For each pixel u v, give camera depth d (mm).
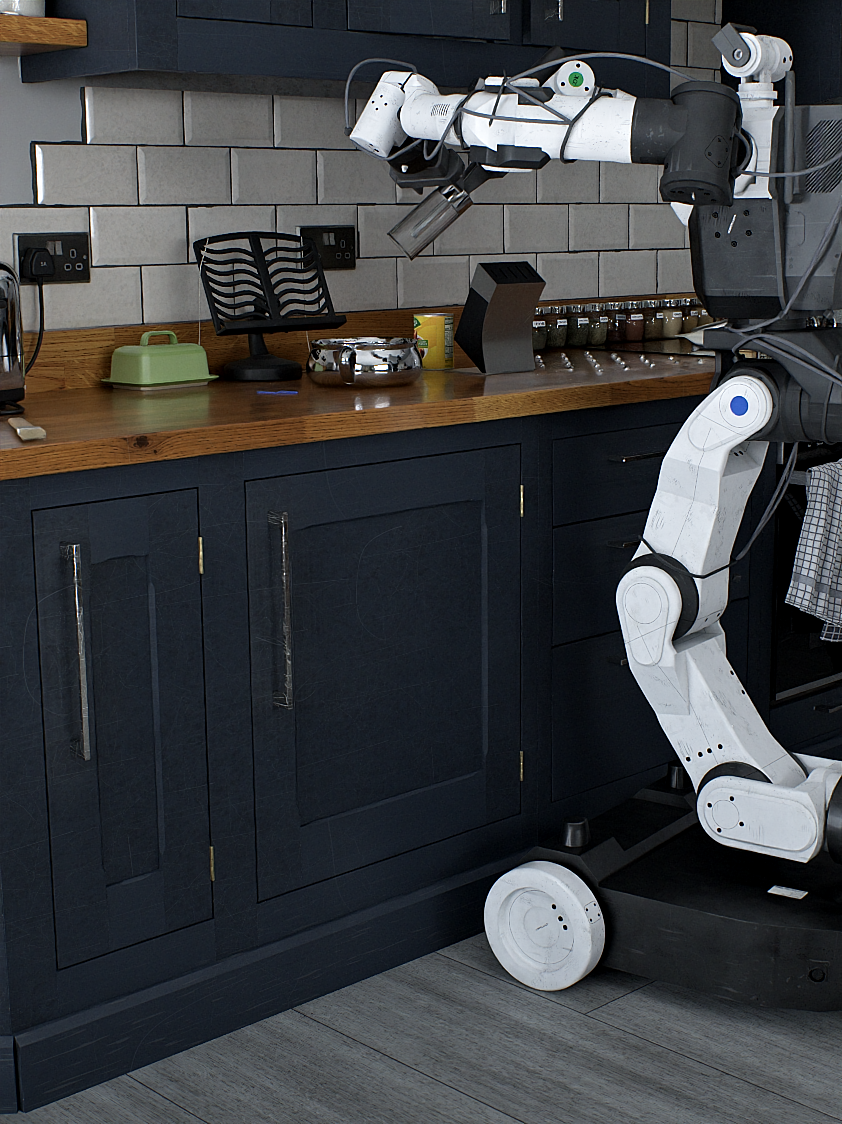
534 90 2442
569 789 3123
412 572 2797
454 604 2872
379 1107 2396
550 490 2983
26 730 2332
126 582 2422
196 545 2485
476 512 2879
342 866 2764
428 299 3558
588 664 3113
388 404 2700
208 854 2574
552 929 2740
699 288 2615
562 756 3097
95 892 2443
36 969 2392
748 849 2716
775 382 2601
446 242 3571
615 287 3947
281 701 2604
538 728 3043
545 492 2975
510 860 3021
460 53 3087
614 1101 2405
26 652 2316
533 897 2750
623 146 2423
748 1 4024
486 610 2915
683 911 2645
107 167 3000
